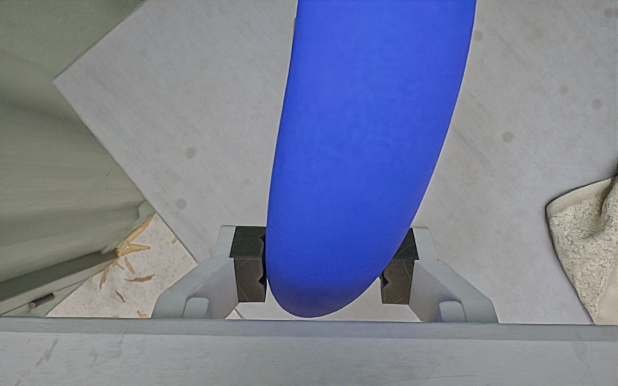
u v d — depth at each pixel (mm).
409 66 112
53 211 819
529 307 302
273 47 301
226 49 301
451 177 301
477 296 139
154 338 118
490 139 300
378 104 113
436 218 301
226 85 301
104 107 303
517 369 111
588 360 112
